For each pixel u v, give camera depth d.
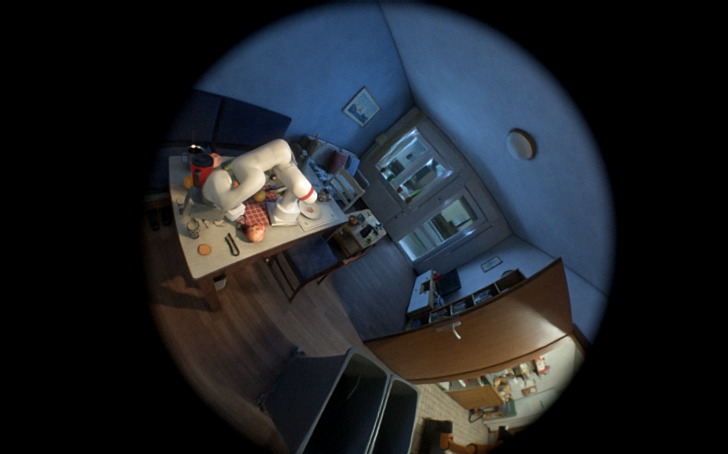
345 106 1.666
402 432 0.400
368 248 1.073
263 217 0.685
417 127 2.621
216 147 0.893
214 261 0.399
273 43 0.499
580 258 0.743
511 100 0.630
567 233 0.847
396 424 0.454
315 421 0.254
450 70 0.878
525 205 1.458
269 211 0.715
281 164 0.430
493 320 0.845
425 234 3.332
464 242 2.963
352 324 1.525
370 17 0.607
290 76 0.868
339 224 1.193
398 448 0.326
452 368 1.117
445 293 2.402
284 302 1.132
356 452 0.243
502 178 1.658
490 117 1.003
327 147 1.907
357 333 1.494
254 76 0.653
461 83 0.932
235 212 0.521
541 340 0.702
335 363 0.511
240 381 0.527
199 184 0.357
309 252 1.134
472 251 2.941
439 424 1.060
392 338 1.261
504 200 2.045
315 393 0.385
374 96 1.760
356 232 1.900
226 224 0.501
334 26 0.596
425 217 3.243
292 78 0.900
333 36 0.690
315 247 1.210
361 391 0.526
